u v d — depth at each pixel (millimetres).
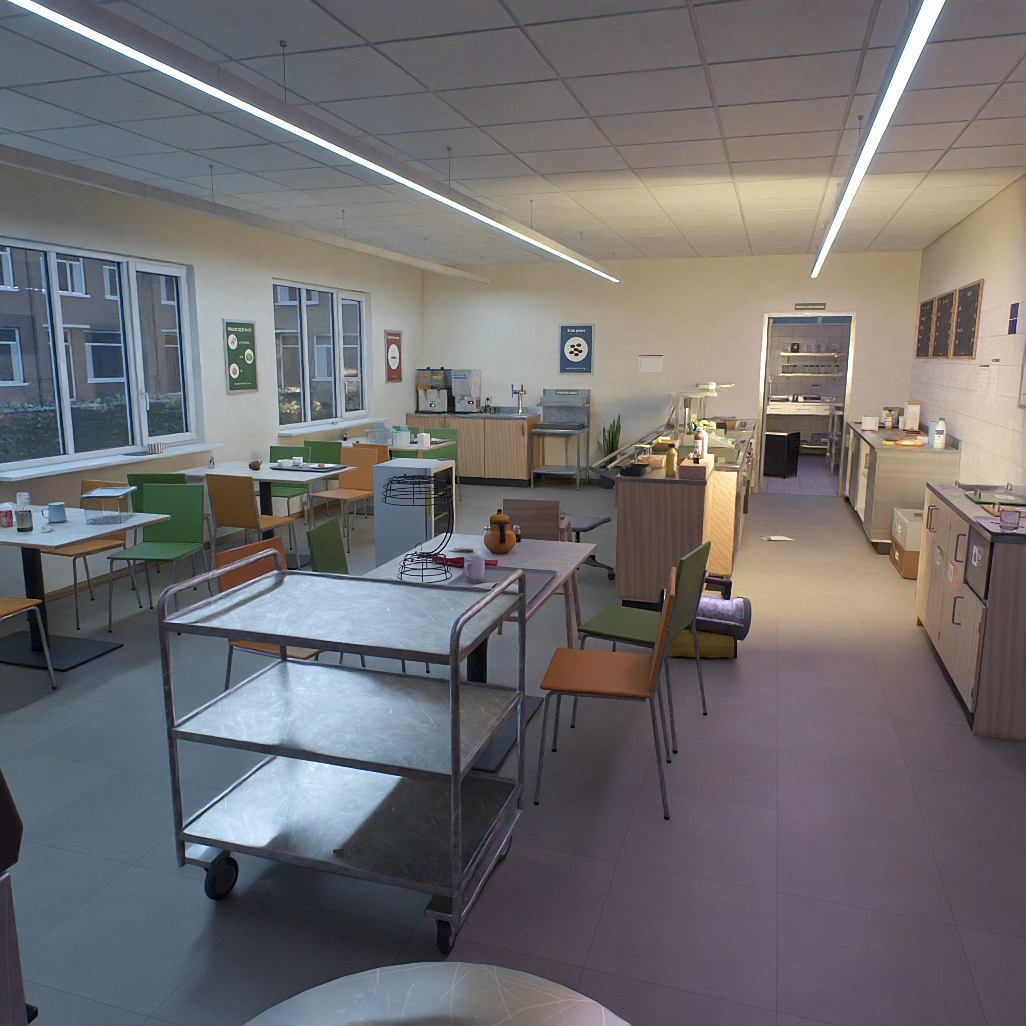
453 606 2458
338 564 4137
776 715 3831
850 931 2391
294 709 2498
